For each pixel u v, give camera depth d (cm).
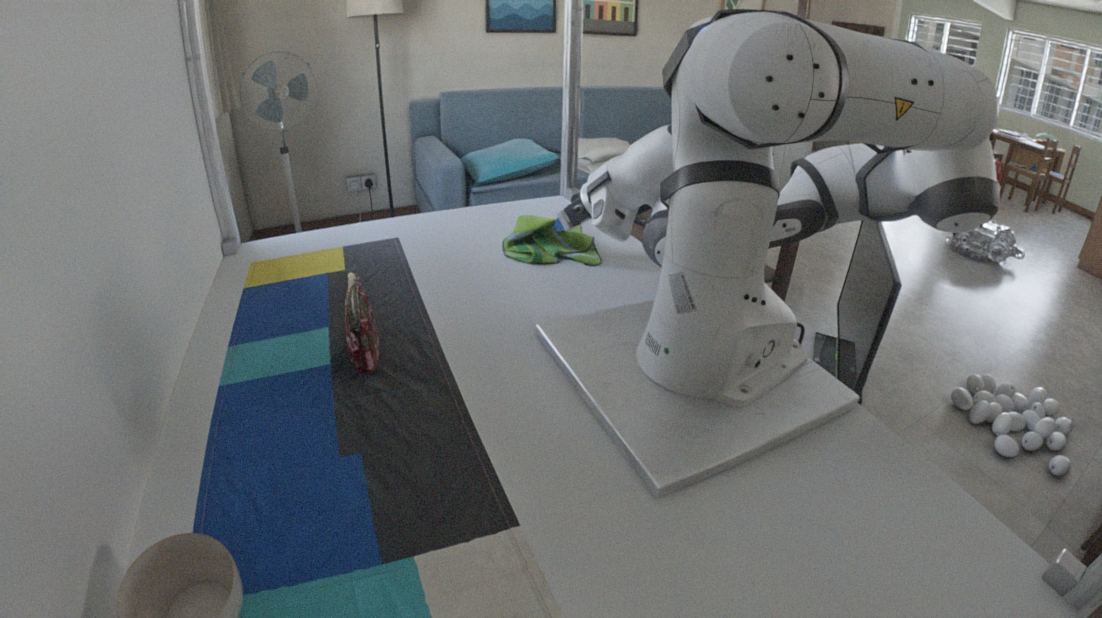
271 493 42.1
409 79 277.0
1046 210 441.4
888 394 169.1
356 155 286.4
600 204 75.7
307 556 36.7
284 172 273.5
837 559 36.4
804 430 49.8
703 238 46.7
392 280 80.2
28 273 27.7
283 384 56.3
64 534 25.7
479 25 276.3
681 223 48.2
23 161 27.5
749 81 32.7
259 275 81.6
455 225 101.8
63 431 29.2
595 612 33.9
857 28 431.3
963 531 36.8
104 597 27.8
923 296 239.6
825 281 252.3
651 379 56.2
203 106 77.5
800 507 41.7
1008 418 141.0
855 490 42.9
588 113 298.2
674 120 48.8
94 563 28.2
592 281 80.8
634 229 186.9
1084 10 372.1
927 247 304.8
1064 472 119.6
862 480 43.9
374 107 277.0
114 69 44.4
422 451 48.2
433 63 277.7
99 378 36.6
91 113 39.2
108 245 42.2
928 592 32.2
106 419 36.4
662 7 310.9
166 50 62.2
